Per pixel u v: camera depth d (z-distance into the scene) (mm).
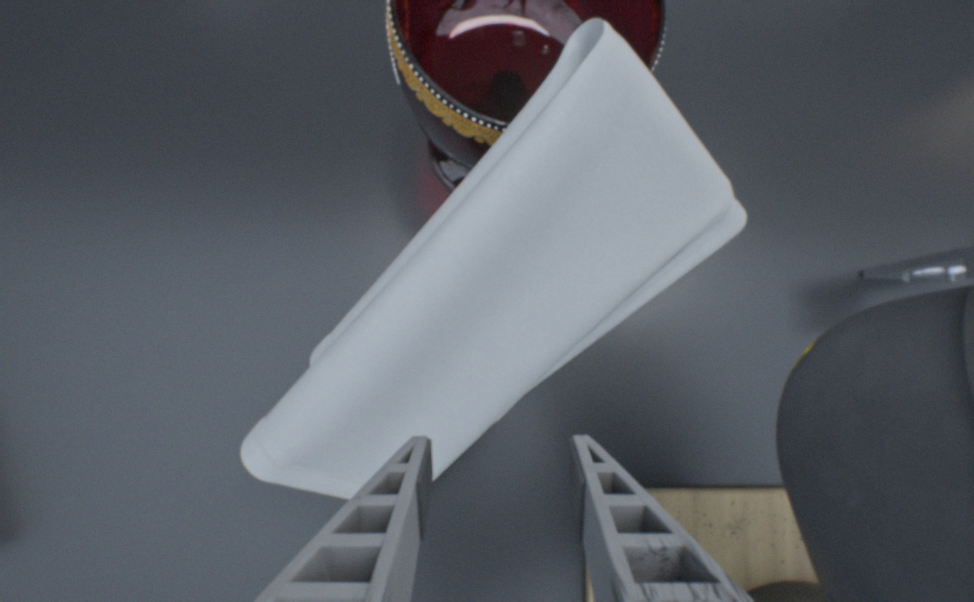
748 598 84
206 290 333
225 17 357
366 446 250
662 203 223
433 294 205
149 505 313
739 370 360
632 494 115
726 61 391
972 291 151
